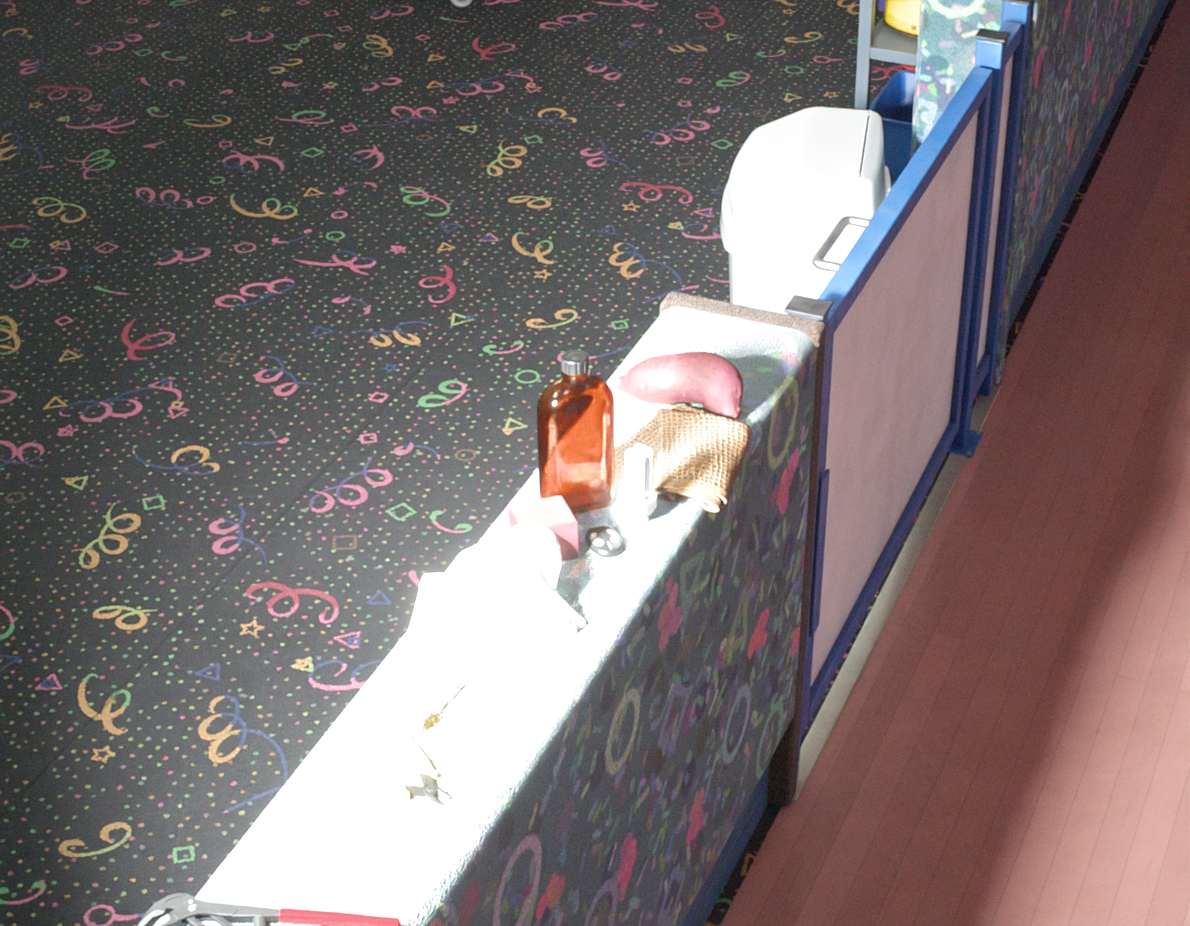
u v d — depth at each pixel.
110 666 3.670
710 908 3.142
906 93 5.201
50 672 3.656
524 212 5.130
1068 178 4.771
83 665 3.673
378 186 5.267
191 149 5.483
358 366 4.525
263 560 3.933
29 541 3.993
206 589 3.859
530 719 2.180
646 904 2.658
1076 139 4.770
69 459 4.234
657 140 5.473
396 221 5.101
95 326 4.695
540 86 5.785
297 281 4.853
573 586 2.372
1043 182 4.428
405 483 4.144
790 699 3.175
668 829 2.676
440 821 2.051
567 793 2.251
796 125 4.016
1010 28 3.883
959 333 3.992
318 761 2.128
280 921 1.930
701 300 2.917
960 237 3.815
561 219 5.095
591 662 2.267
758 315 2.880
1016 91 3.987
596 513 2.492
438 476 4.163
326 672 3.652
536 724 2.175
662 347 2.815
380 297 4.781
